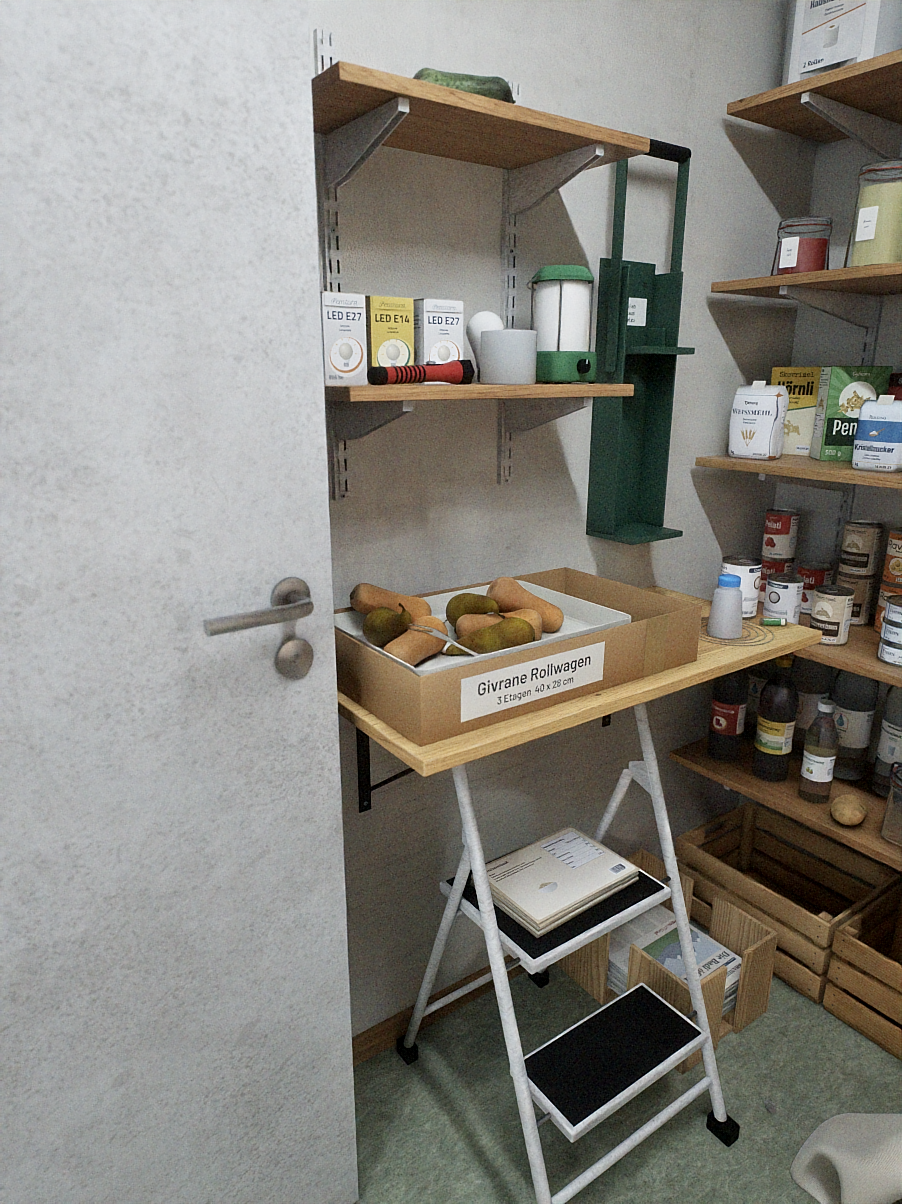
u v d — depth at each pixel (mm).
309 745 1022
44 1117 914
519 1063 1170
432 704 981
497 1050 1579
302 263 870
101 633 828
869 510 1761
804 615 1768
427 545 1366
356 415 1142
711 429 1742
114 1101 965
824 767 1633
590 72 1334
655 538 1525
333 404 1189
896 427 1398
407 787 1468
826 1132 1317
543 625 1243
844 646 1568
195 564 874
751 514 1905
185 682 898
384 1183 1319
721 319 1676
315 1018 1136
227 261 821
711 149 1542
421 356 1155
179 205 780
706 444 1744
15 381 729
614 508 1511
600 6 1315
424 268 1238
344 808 1394
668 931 1767
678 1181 1324
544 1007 1686
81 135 717
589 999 1708
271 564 930
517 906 1261
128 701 863
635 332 1529
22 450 745
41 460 757
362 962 1505
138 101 738
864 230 1376
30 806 824
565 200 1366
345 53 1090
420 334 1148
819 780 1641
